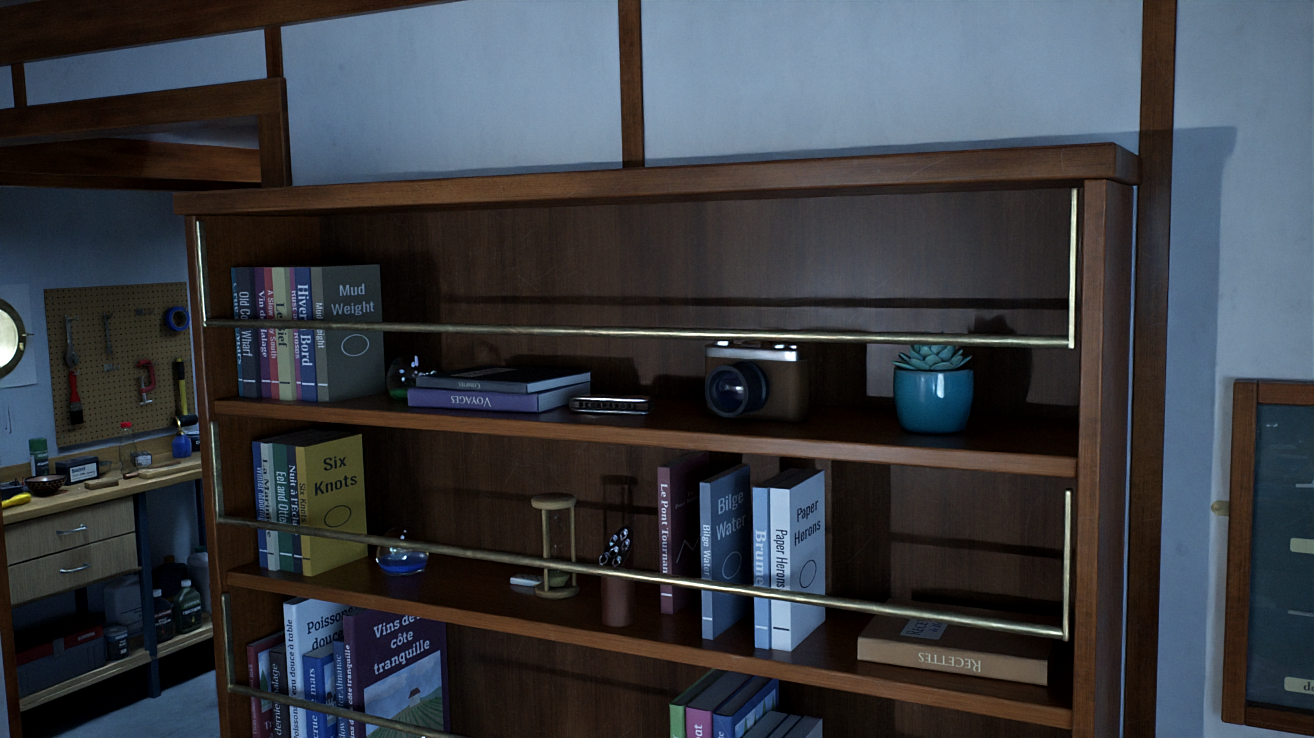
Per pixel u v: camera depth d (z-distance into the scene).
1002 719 1.311
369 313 1.555
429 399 1.422
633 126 1.452
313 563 1.542
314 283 1.482
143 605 4.623
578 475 1.544
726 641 1.260
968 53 1.255
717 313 1.421
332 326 1.415
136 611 4.872
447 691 1.678
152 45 1.846
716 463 1.445
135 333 5.045
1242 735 1.204
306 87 1.704
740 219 1.392
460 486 1.641
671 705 1.288
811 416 1.297
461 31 1.564
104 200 4.913
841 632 1.281
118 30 1.850
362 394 1.549
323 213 1.587
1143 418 1.209
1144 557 1.224
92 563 4.381
